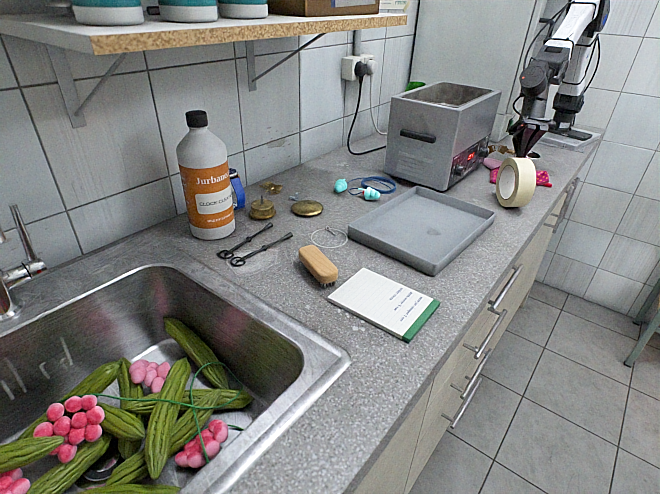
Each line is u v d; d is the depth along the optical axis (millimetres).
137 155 751
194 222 772
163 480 574
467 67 1294
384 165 1054
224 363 729
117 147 716
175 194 847
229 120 888
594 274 2020
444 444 1413
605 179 1817
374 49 1215
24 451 515
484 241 817
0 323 584
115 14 443
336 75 1119
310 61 1019
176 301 752
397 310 624
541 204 966
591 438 1449
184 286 715
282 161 1073
